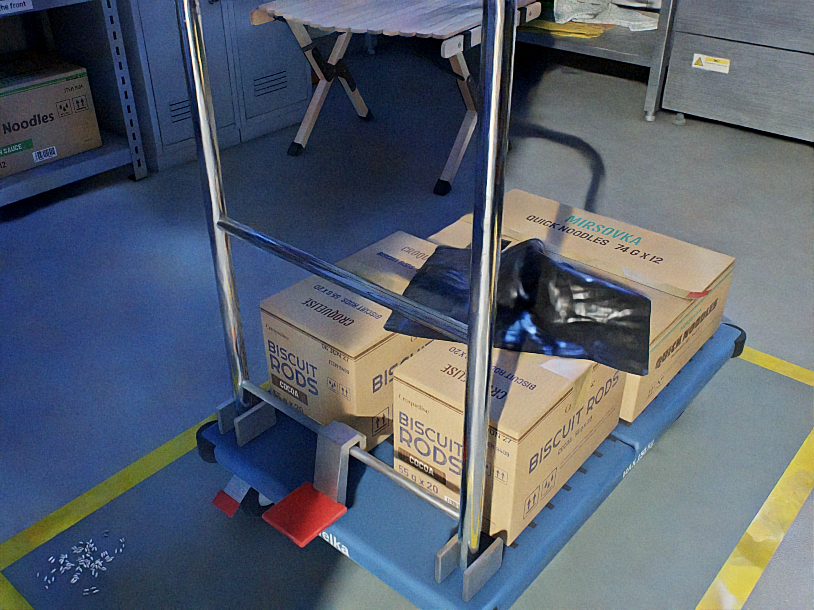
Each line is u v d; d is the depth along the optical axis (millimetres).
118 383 1462
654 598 1066
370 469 1046
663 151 2399
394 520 973
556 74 3063
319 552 1133
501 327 994
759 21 2256
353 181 2222
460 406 885
